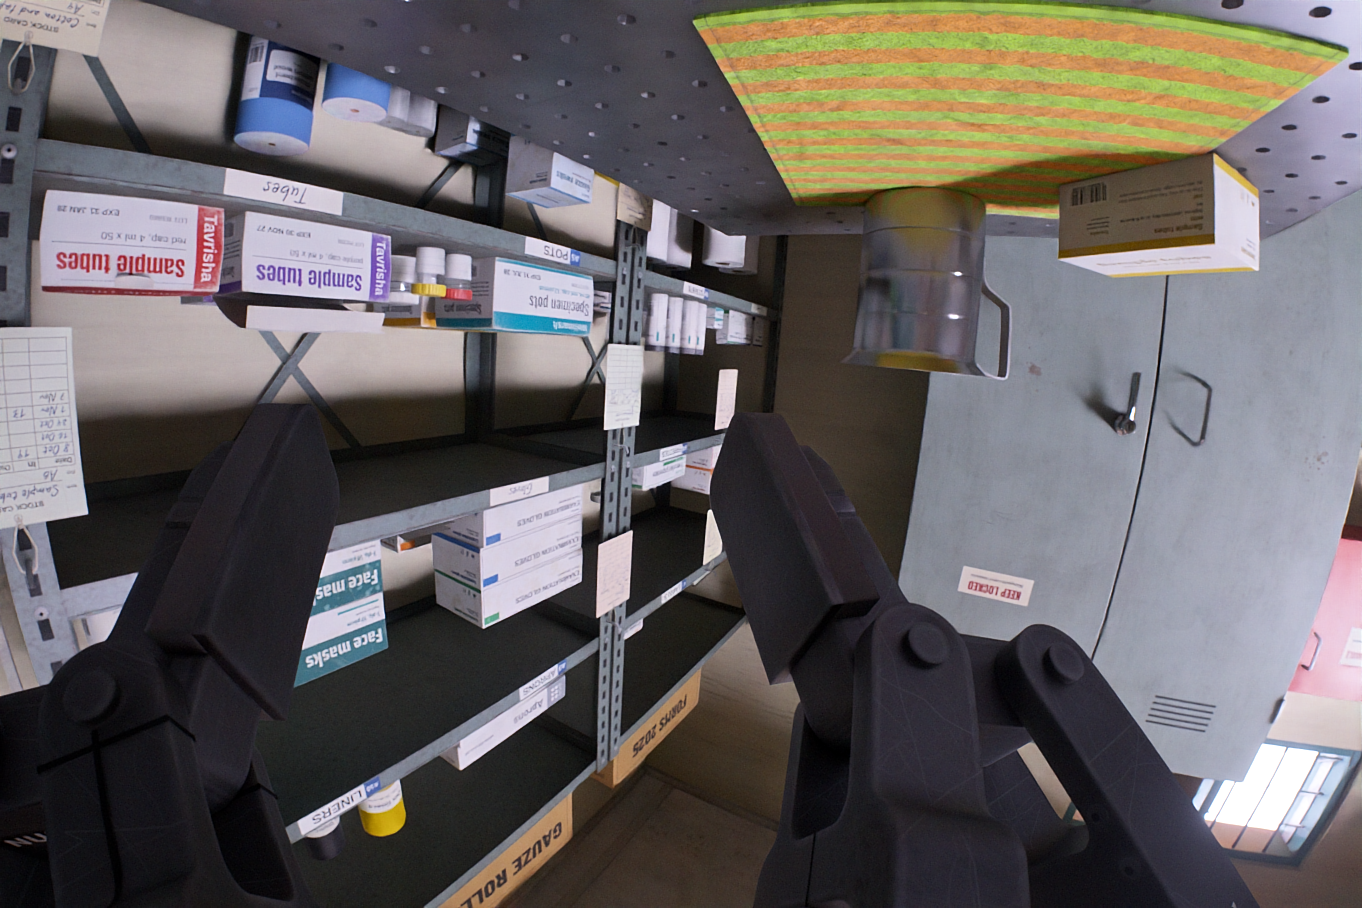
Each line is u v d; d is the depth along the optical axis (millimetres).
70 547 404
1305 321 680
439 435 1089
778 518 69
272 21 277
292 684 55
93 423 539
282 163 713
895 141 450
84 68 431
